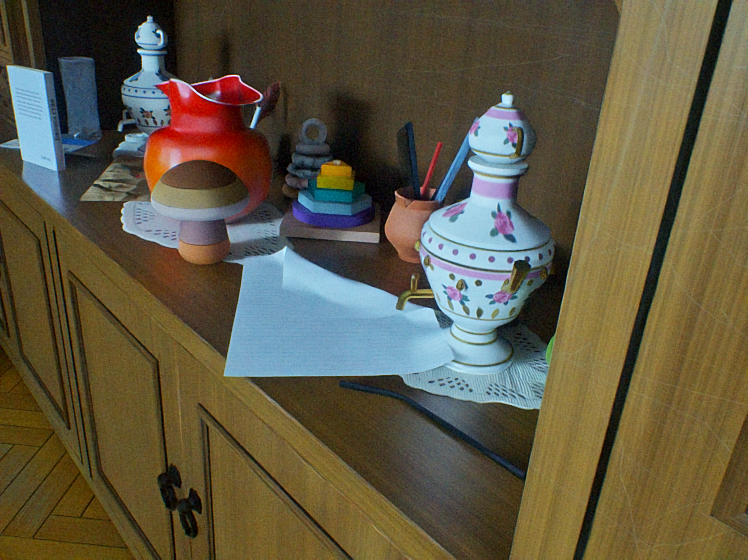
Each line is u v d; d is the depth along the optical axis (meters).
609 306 0.267
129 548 1.100
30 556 1.148
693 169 0.230
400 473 0.479
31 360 1.393
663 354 0.254
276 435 0.576
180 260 0.809
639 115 0.239
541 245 0.564
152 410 0.831
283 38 1.149
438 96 0.904
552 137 0.780
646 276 0.251
